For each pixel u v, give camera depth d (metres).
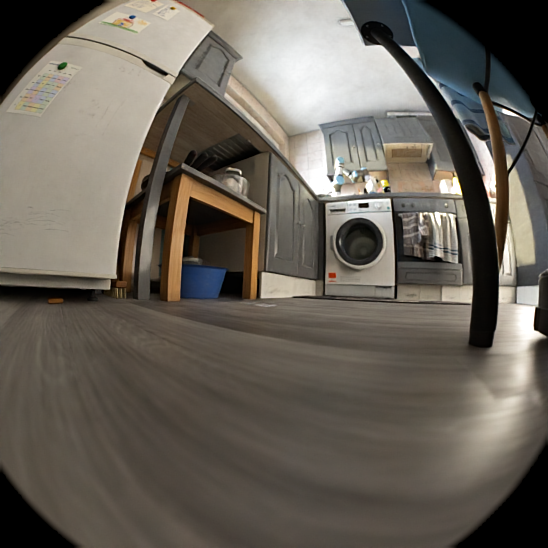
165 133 0.565
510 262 0.784
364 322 0.349
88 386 0.070
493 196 0.956
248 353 0.170
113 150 0.331
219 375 0.120
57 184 0.230
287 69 1.334
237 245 1.140
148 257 0.576
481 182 0.120
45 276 0.267
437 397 0.073
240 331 0.257
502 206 0.127
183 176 0.590
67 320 0.180
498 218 0.139
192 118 0.741
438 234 1.143
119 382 0.086
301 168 2.529
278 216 1.126
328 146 1.997
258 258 1.060
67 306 0.270
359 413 0.076
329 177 2.041
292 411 0.083
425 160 1.576
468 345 0.144
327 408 0.084
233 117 0.764
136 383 0.090
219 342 0.198
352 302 0.982
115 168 0.350
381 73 1.078
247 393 0.100
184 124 0.778
